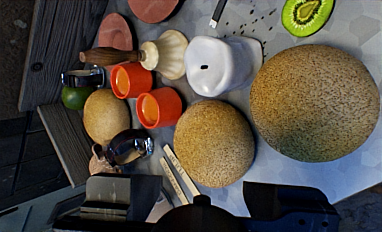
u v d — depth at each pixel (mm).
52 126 676
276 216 159
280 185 163
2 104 644
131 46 492
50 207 1622
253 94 292
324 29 284
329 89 233
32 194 1236
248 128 350
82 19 553
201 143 342
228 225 125
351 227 1096
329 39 282
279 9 313
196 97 427
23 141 878
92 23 575
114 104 534
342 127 235
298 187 161
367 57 262
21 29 513
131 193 170
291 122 254
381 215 1016
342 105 230
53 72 629
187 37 418
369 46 259
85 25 569
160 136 507
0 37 504
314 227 145
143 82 460
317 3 279
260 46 331
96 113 532
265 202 179
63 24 538
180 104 427
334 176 302
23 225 1588
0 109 654
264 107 275
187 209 135
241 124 343
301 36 296
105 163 510
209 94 324
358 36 264
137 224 162
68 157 645
